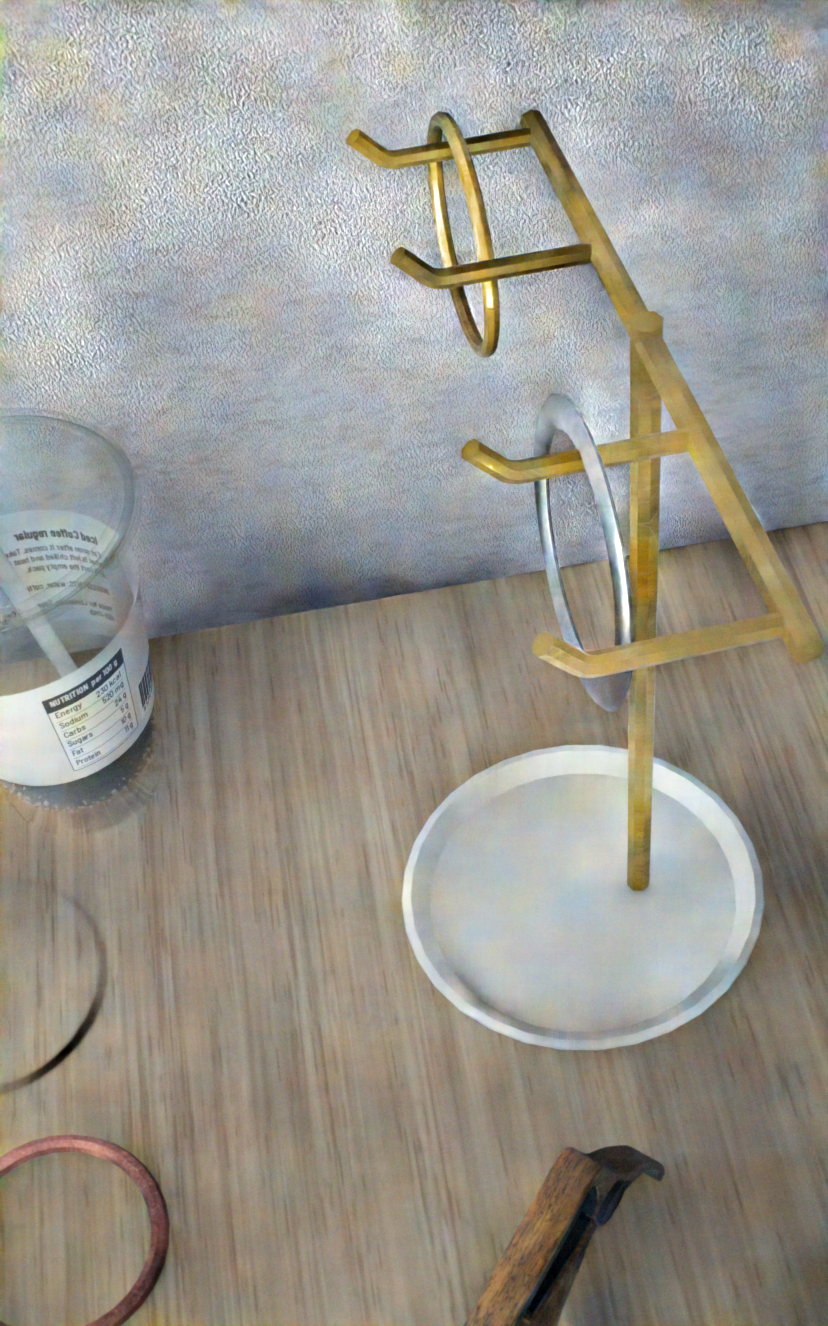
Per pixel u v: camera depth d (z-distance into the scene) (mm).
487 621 648
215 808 601
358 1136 512
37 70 491
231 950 561
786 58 528
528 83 521
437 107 523
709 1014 529
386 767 606
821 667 618
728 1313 465
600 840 570
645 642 312
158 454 618
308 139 525
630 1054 522
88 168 520
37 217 531
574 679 625
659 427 394
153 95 504
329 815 595
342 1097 522
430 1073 525
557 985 535
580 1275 477
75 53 489
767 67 529
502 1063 525
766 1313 464
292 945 560
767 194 569
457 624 649
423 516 665
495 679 629
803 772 587
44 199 526
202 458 623
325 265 564
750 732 601
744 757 594
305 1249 490
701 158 553
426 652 641
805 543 660
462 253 569
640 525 418
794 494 688
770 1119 503
